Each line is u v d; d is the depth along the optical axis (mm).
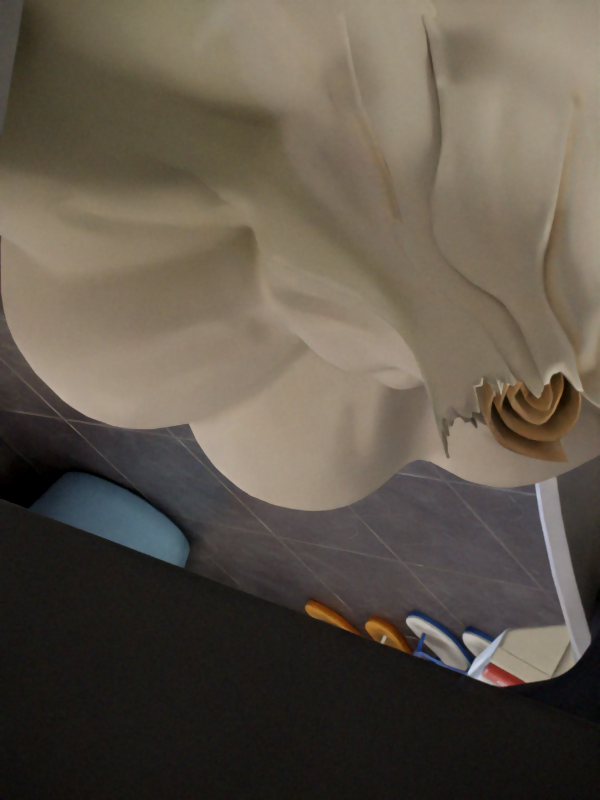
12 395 3803
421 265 120
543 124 123
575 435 148
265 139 129
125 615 73
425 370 115
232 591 76
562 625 1710
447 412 110
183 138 130
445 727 77
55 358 143
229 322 134
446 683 78
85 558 73
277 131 128
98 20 128
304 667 75
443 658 3805
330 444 142
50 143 131
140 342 137
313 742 73
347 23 124
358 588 3754
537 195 121
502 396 113
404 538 3421
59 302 141
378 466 146
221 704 72
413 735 76
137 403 141
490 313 113
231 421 146
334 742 74
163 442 3610
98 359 140
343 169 124
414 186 121
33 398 3758
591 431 148
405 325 120
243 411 145
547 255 118
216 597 75
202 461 3593
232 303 133
